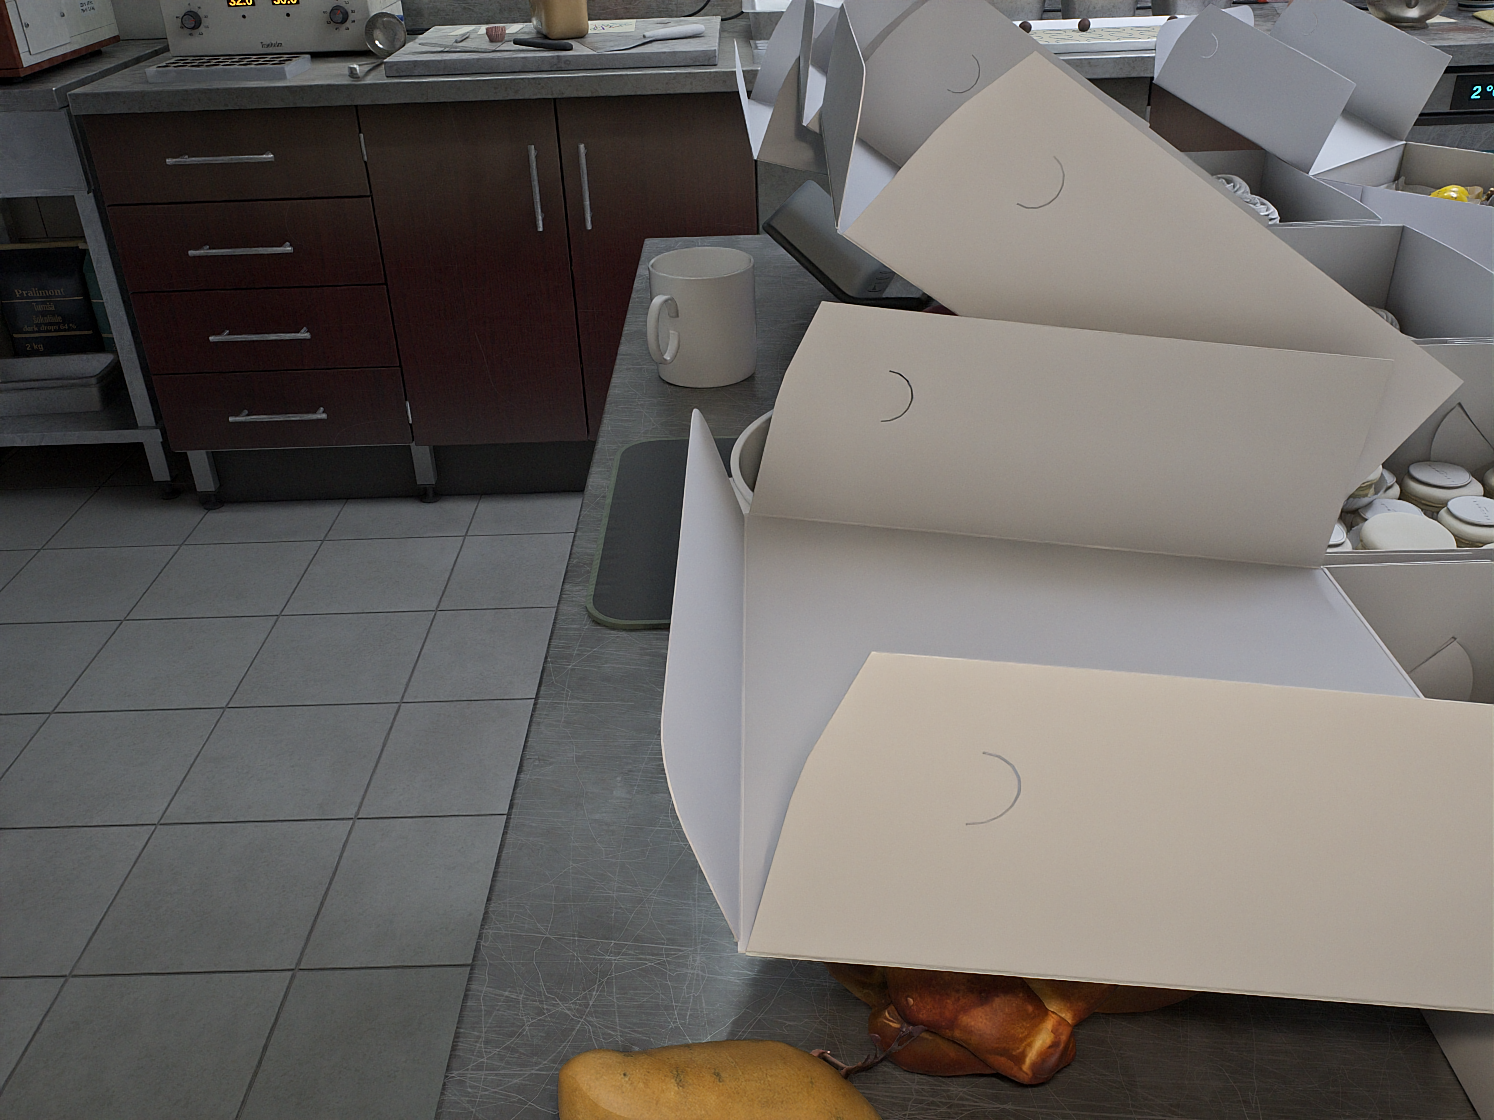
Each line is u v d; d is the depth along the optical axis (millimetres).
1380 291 1054
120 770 2121
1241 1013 500
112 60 2777
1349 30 1319
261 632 2474
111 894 1872
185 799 2052
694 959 533
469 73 2466
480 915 1811
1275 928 340
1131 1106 466
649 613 760
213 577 2665
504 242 2605
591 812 614
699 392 1060
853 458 548
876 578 527
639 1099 390
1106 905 336
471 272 2634
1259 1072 477
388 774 2089
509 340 2703
